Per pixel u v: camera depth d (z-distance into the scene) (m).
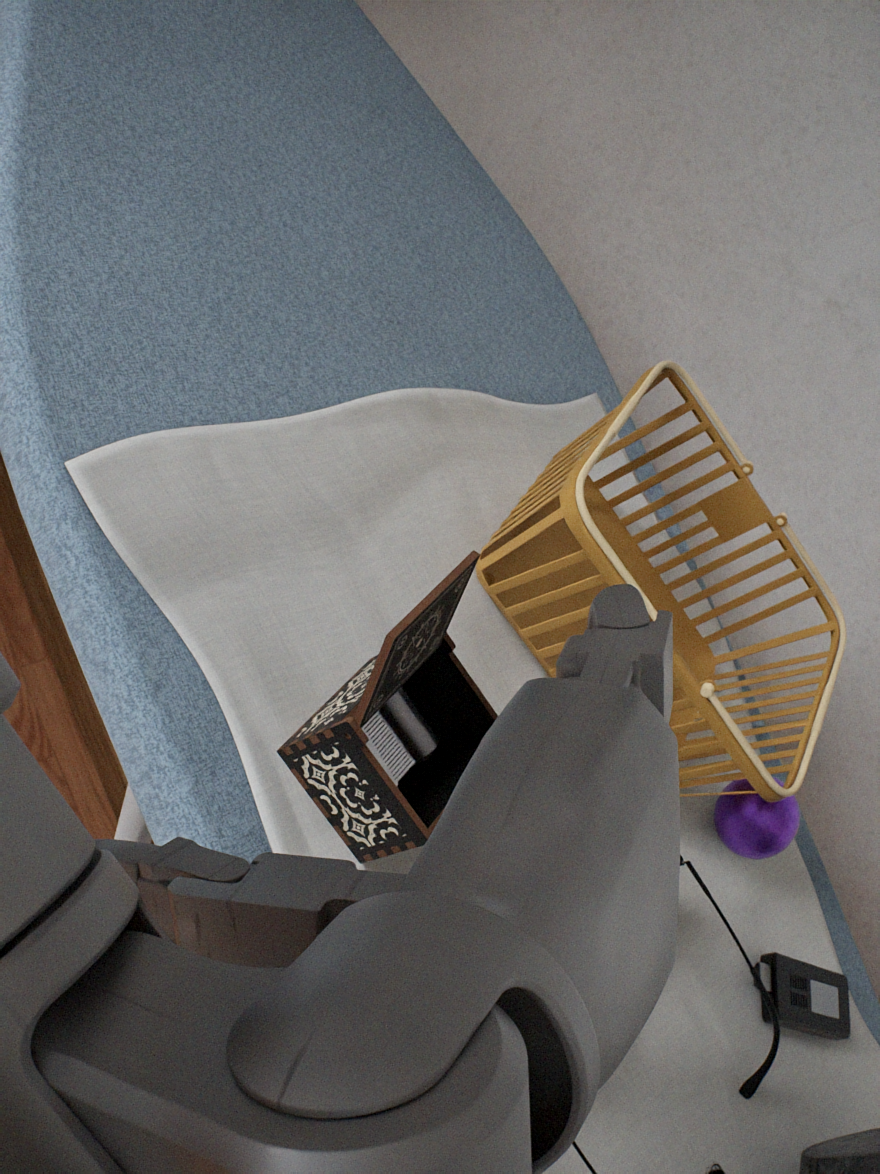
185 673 0.420
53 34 0.478
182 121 0.516
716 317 0.801
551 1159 0.209
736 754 0.499
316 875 0.258
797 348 0.771
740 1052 0.557
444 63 0.888
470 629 0.530
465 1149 0.164
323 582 0.480
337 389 0.526
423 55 0.897
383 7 0.910
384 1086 0.169
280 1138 0.163
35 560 1.340
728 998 0.567
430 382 0.572
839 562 0.784
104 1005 0.188
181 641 0.424
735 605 0.617
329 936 0.208
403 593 0.509
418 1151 0.162
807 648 0.811
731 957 0.580
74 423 0.423
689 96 0.776
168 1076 0.177
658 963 0.270
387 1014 0.181
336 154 0.584
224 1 0.566
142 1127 0.170
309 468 0.495
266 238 0.528
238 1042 0.180
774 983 0.577
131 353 0.452
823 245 0.744
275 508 0.475
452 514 0.549
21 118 0.453
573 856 0.227
